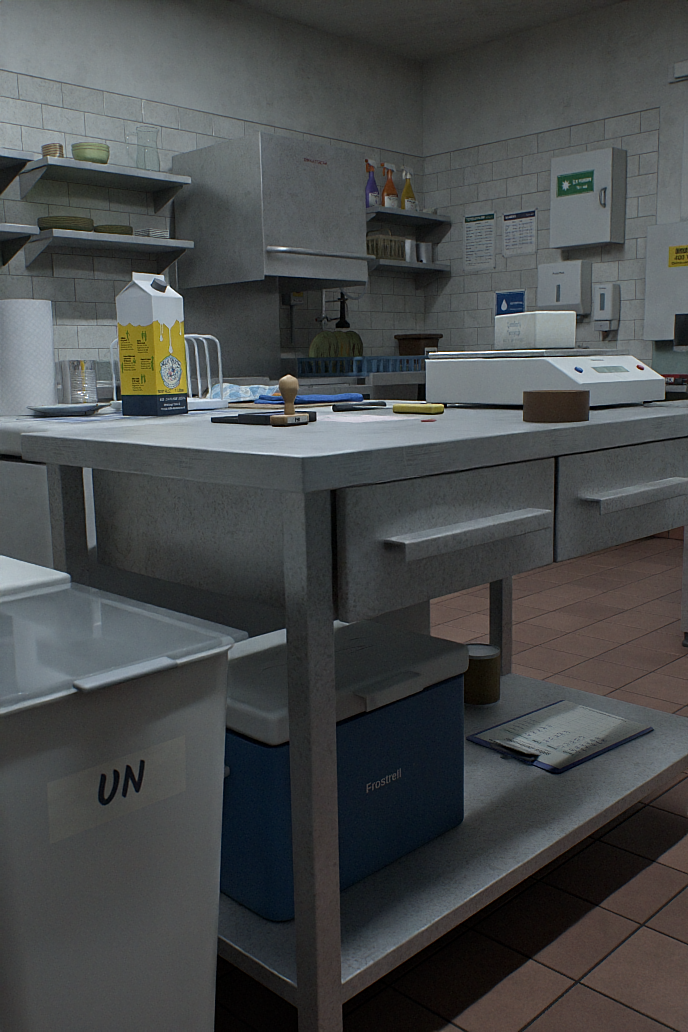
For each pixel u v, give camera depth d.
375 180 5.529
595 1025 1.371
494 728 1.944
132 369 1.801
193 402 1.952
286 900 1.285
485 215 5.529
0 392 1.943
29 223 4.079
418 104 5.727
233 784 1.307
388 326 5.730
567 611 3.605
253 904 1.310
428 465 1.135
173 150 4.548
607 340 5.095
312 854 1.102
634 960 1.516
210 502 1.236
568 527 1.394
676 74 4.607
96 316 4.349
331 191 4.352
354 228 4.478
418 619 2.306
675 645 3.156
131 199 4.415
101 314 4.365
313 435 1.266
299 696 1.082
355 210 4.471
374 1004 1.425
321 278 4.364
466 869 1.417
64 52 4.117
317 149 4.267
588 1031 1.359
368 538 1.091
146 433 1.367
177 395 1.832
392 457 1.088
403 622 2.267
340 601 1.087
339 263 4.432
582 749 1.831
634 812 2.010
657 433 1.534
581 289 5.047
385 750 1.396
